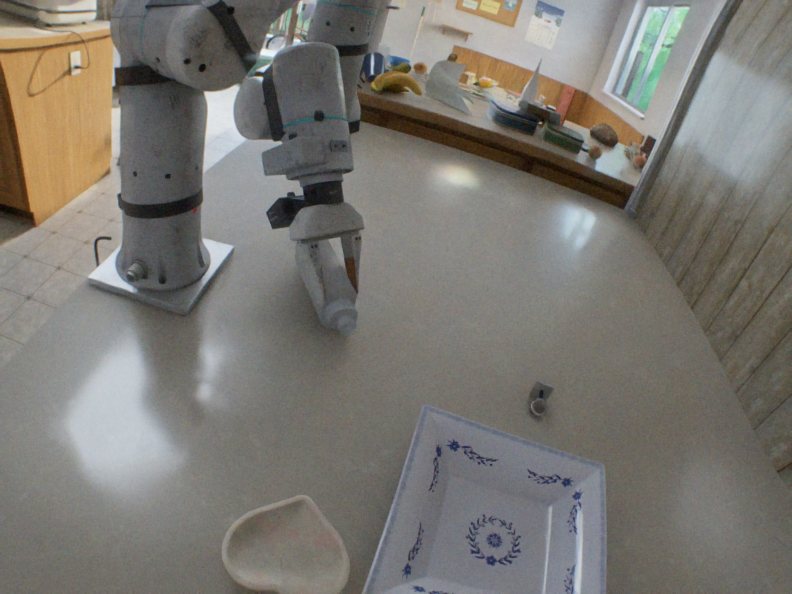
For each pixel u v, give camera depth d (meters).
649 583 0.457
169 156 0.537
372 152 1.323
